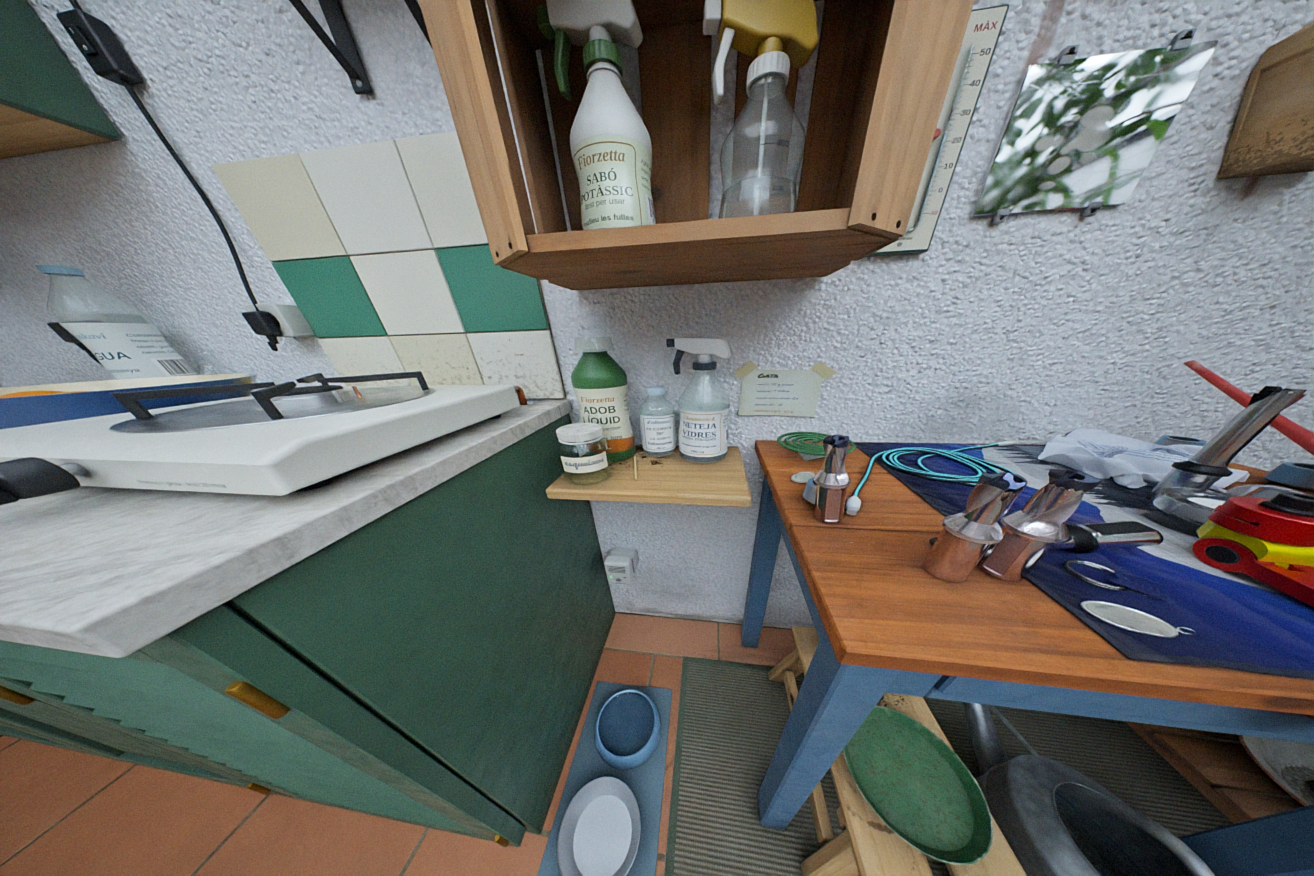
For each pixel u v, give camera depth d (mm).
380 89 373
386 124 389
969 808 387
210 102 401
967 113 313
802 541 273
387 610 250
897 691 248
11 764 612
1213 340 395
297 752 275
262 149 421
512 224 236
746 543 693
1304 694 151
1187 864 312
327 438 224
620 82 275
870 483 373
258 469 194
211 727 271
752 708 662
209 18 360
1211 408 436
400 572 260
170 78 393
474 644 347
